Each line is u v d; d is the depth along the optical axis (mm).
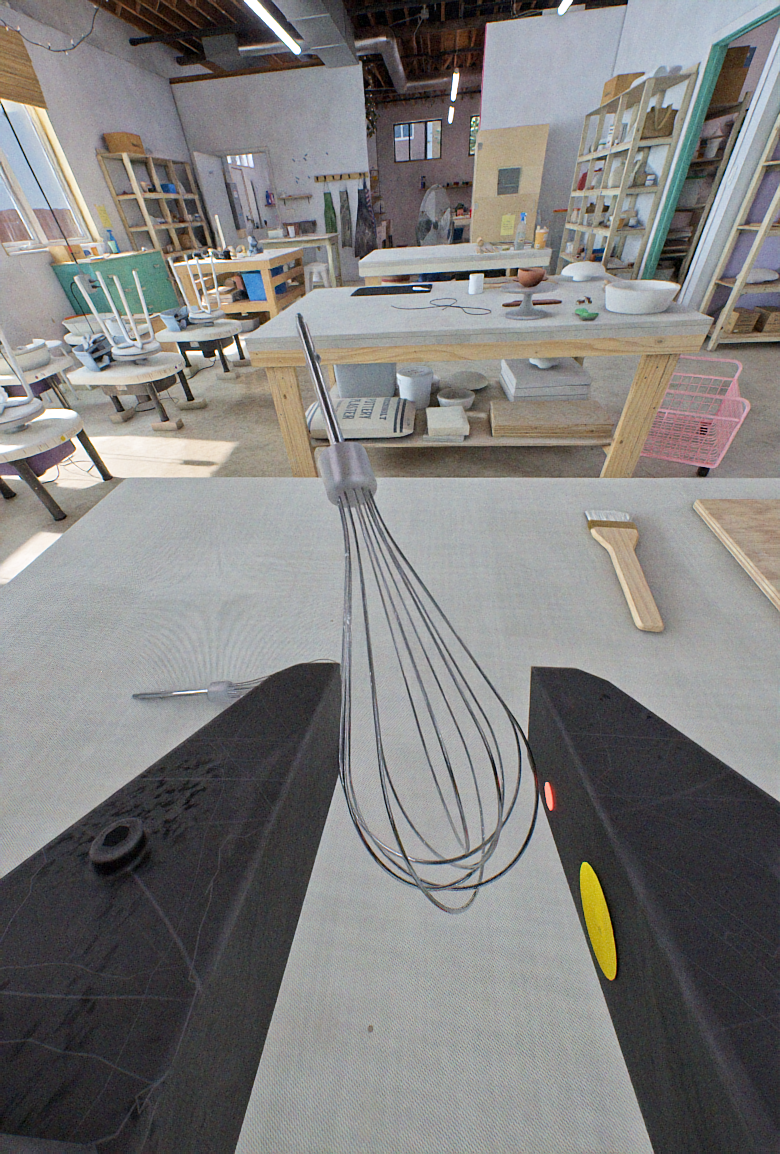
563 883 236
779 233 2963
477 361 3708
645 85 3677
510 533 484
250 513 551
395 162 12407
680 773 60
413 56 7289
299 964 217
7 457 1822
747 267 3112
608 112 5067
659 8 4264
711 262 3453
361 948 220
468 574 436
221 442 2700
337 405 2147
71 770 303
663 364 1556
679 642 355
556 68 5403
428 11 6256
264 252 5336
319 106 6665
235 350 4559
